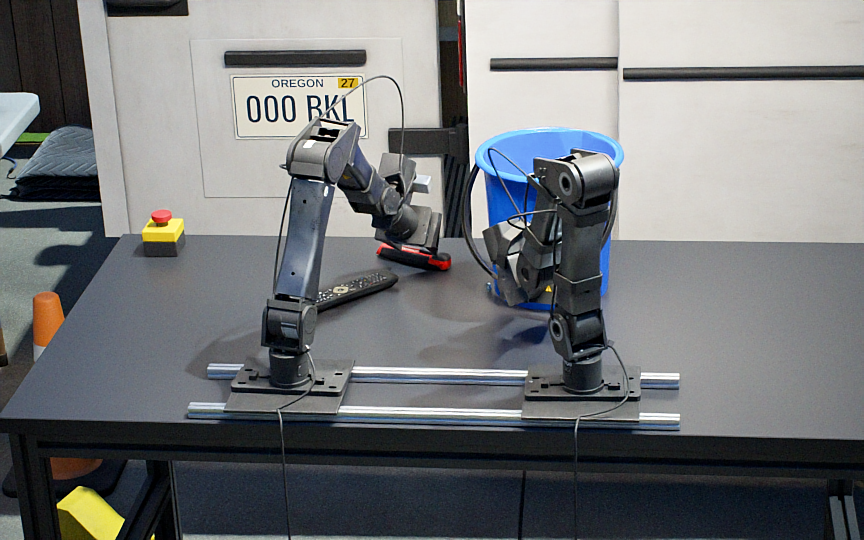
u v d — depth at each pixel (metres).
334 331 3.291
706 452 2.925
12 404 3.081
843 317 3.267
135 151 4.195
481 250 3.596
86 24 4.067
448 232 4.769
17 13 6.293
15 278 5.426
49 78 6.383
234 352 3.229
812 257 3.509
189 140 4.172
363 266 3.547
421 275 3.499
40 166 5.984
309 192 3.005
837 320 3.257
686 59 3.691
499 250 3.071
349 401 3.047
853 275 3.427
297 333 2.989
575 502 2.913
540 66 3.784
